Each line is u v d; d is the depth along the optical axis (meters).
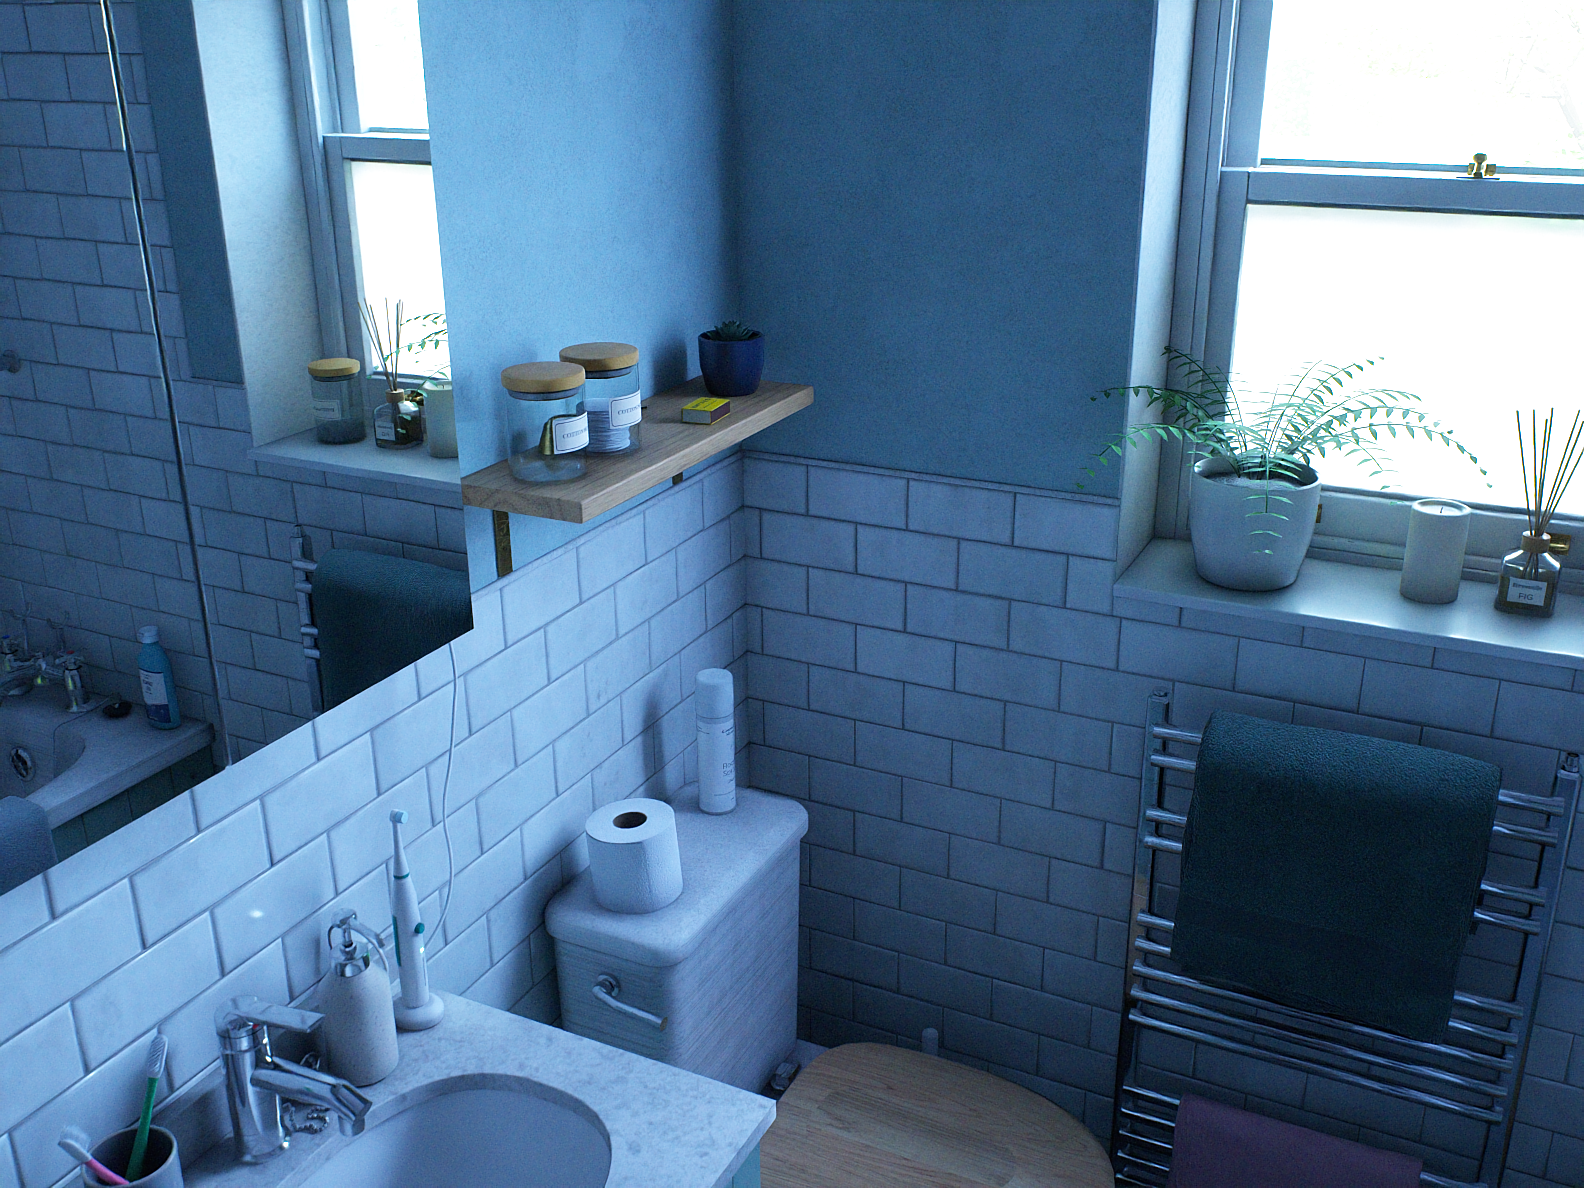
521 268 1.665
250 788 1.413
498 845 1.791
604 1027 1.892
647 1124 1.437
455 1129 1.526
